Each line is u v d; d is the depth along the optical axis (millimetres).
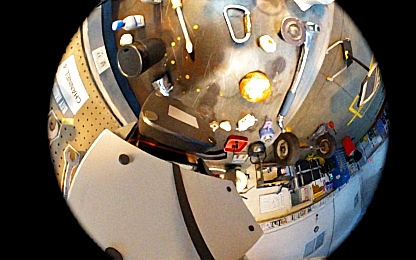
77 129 80
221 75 283
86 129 116
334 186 2195
